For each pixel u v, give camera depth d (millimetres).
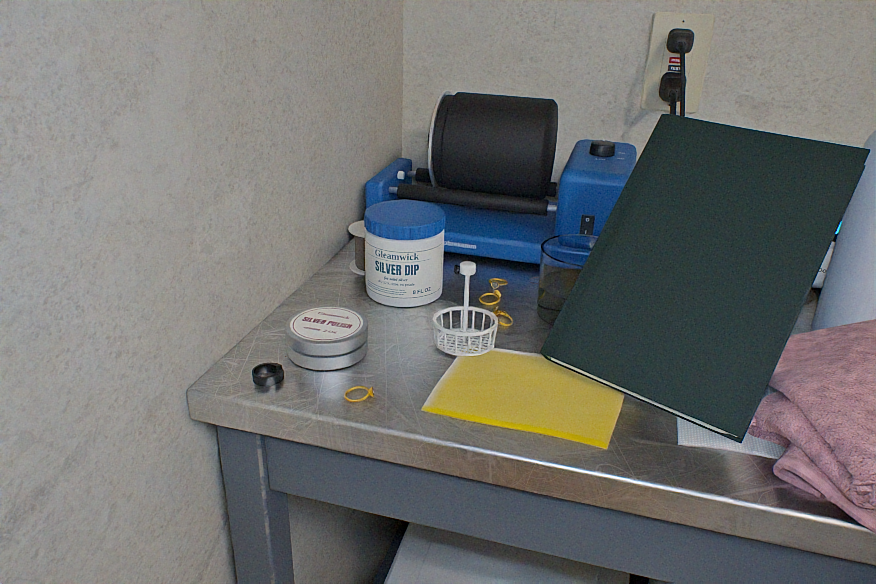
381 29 862
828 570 486
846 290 627
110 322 468
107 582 505
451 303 705
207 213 559
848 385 493
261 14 593
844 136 843
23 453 412
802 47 818
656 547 519
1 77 362
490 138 767
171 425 553
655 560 524
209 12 523
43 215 401
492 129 767
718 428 502
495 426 524
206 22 522
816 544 455
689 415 513
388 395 557
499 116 769
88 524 476
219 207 574
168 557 576
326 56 725
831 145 545
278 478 600
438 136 786
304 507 845
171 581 586
